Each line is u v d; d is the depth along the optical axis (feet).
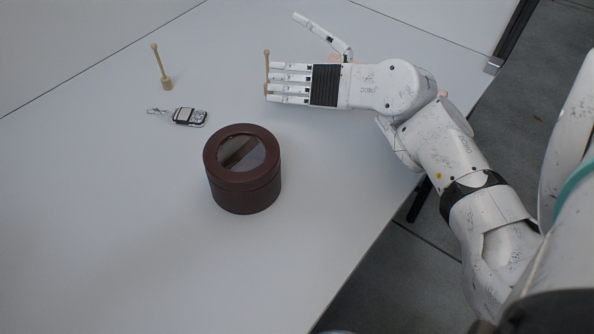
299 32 3.125
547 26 7.168
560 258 0.398
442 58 2.924
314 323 1.771
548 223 0.816
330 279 1.891
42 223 2.076
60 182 2.236
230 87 2.728
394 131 1.927
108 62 2.890
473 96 2.674
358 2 3.362
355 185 2.225
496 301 1.340
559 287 0.366
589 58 0.687
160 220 2.087
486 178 1.631
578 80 0.679
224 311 1.799
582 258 0.369
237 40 3.059
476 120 5.735
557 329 0.313
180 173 2.275
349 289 4.208
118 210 2.124
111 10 2.764
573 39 6.927
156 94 2.683
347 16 3.262
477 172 1.646
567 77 6.312
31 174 2.270
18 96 2.559
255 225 2.069
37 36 2.465
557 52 6.705
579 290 0.326
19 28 2.362
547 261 0.421
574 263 0.373
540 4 7.612
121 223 2.076
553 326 0.318
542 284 0.396
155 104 2.623
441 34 3.063
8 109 2.551
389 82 1.845
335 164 2.317
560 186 0.694
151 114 2.566
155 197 2.175
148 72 2.823
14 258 1.957
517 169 5.192
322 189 2.208
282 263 1.940
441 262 4.397
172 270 1.918
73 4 2.539
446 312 4.065
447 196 1.681
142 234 2.036
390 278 4.283
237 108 2.602
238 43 3.035
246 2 3.391
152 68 2.850
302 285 1.873
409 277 4.291
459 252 4.471
